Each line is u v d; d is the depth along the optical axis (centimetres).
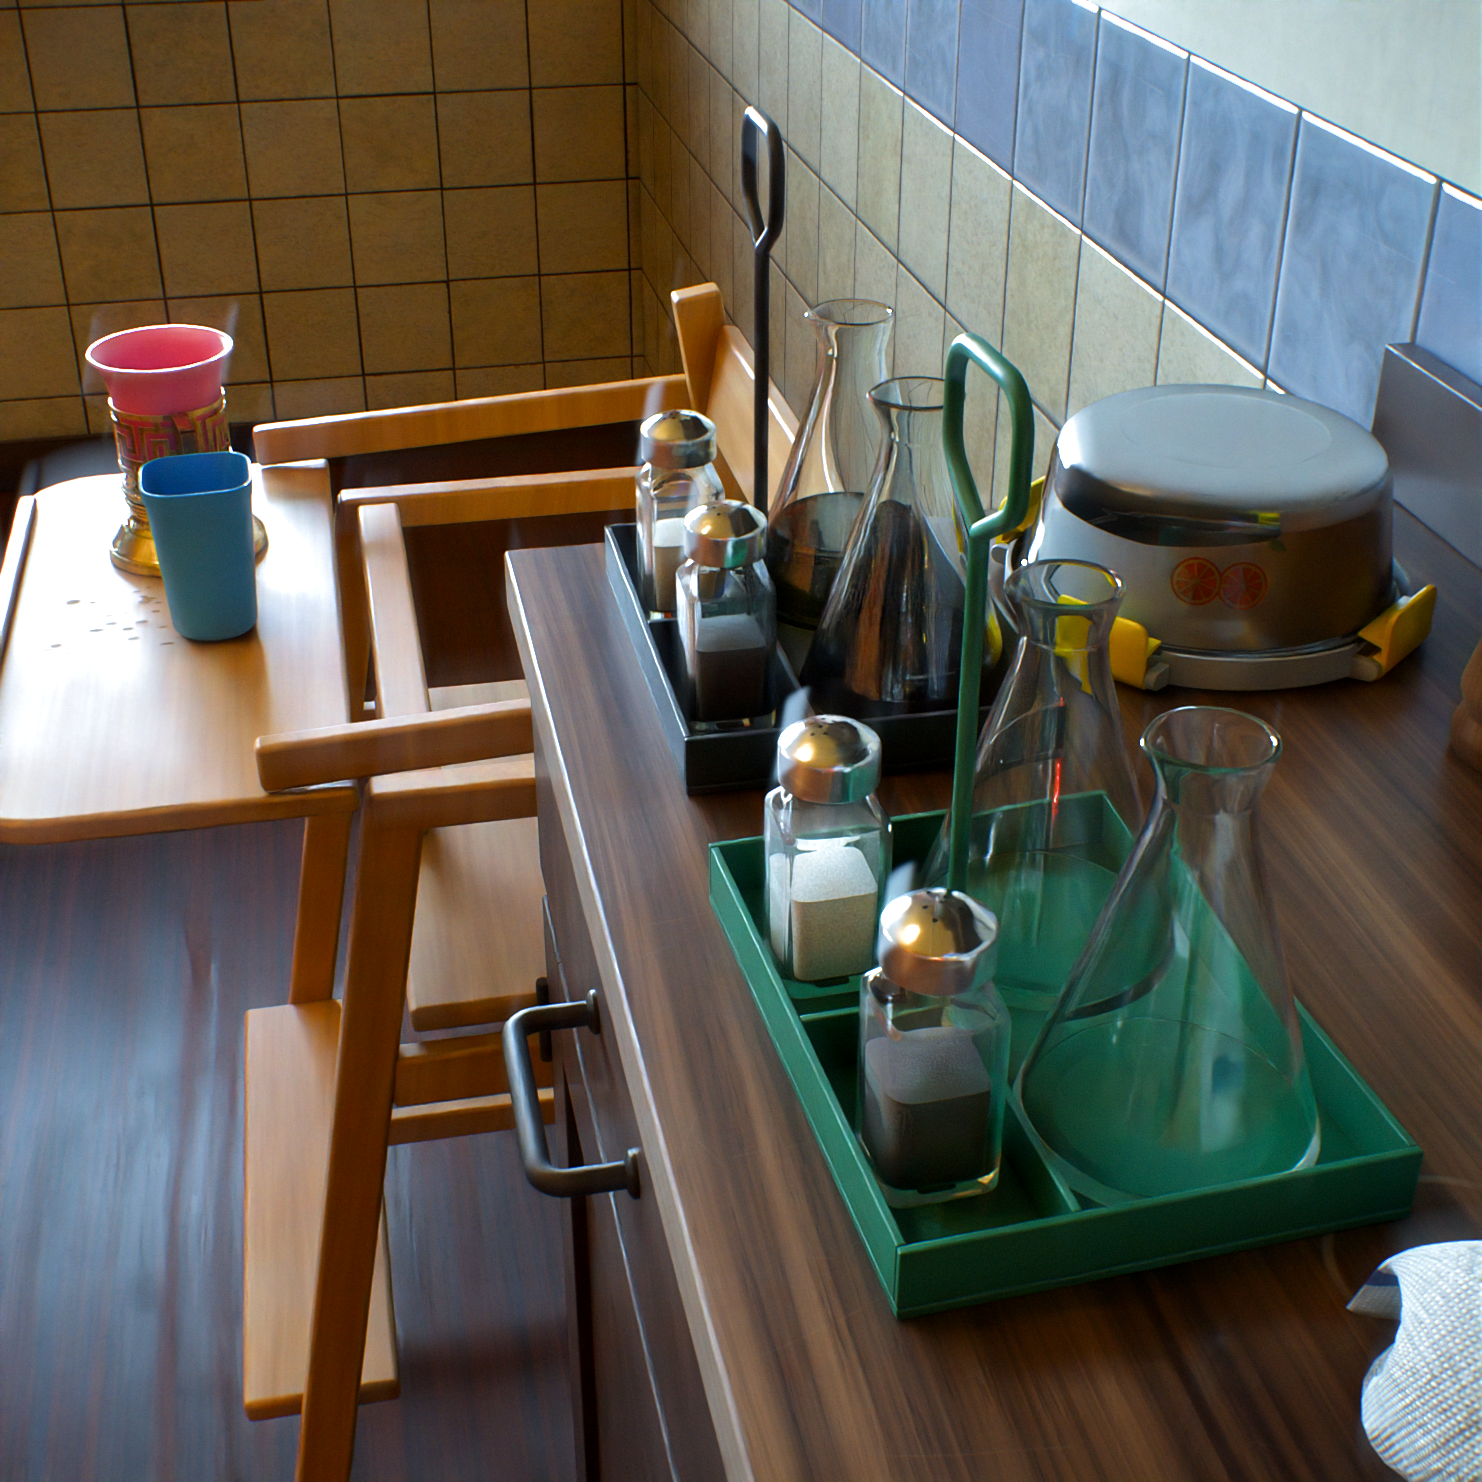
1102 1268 53.7
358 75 312.1
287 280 325.2
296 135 314.6
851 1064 61.1
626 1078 65.5
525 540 314.1
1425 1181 57.2
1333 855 71.9
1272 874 70.8
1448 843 72.5
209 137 312.1
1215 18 116.9
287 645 120.6
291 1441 161.9
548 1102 177.9
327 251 324.3
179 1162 190.5
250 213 318.9
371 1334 134.6
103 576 129.0
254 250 321.8
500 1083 119.7
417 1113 176.1
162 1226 183.1
